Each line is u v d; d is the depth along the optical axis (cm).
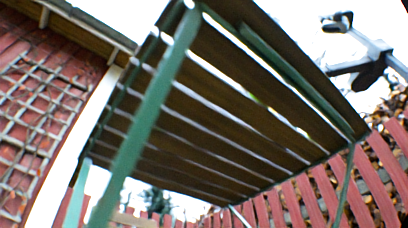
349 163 48.5
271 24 31.5
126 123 46.8
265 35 32.8
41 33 193.2
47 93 160.3
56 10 178.9
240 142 52.4
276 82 39.4
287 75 35.8
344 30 81.3
